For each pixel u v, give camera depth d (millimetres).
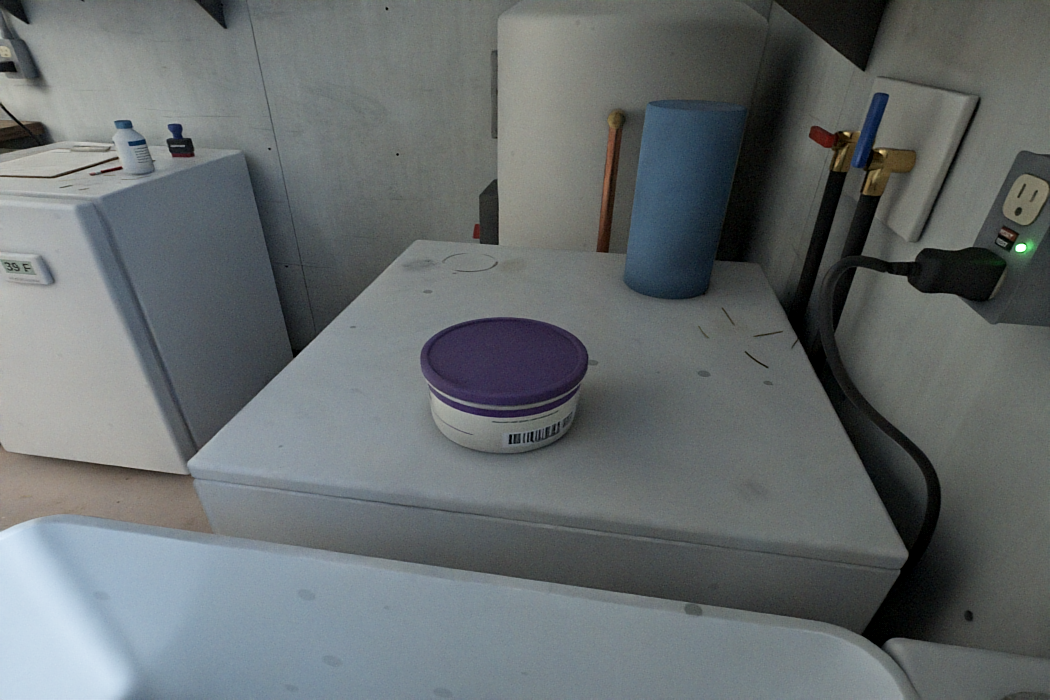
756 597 461
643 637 330
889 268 378
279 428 524
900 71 630
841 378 407
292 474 473
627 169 981
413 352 649
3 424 1551
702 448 510
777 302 784
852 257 377
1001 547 399
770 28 1266
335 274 1845
